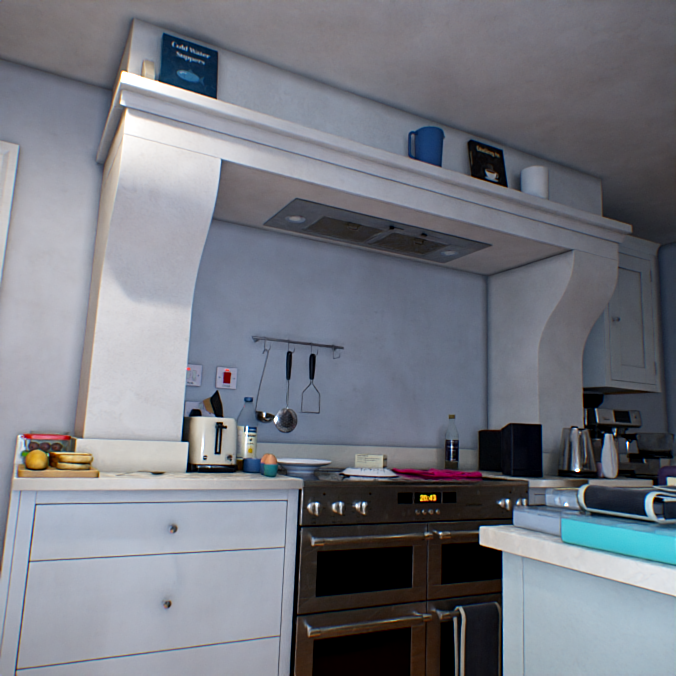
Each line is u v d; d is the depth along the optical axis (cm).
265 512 187.4
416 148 240.4
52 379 217.8
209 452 204.4
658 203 330.6
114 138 208.9
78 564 160.9
